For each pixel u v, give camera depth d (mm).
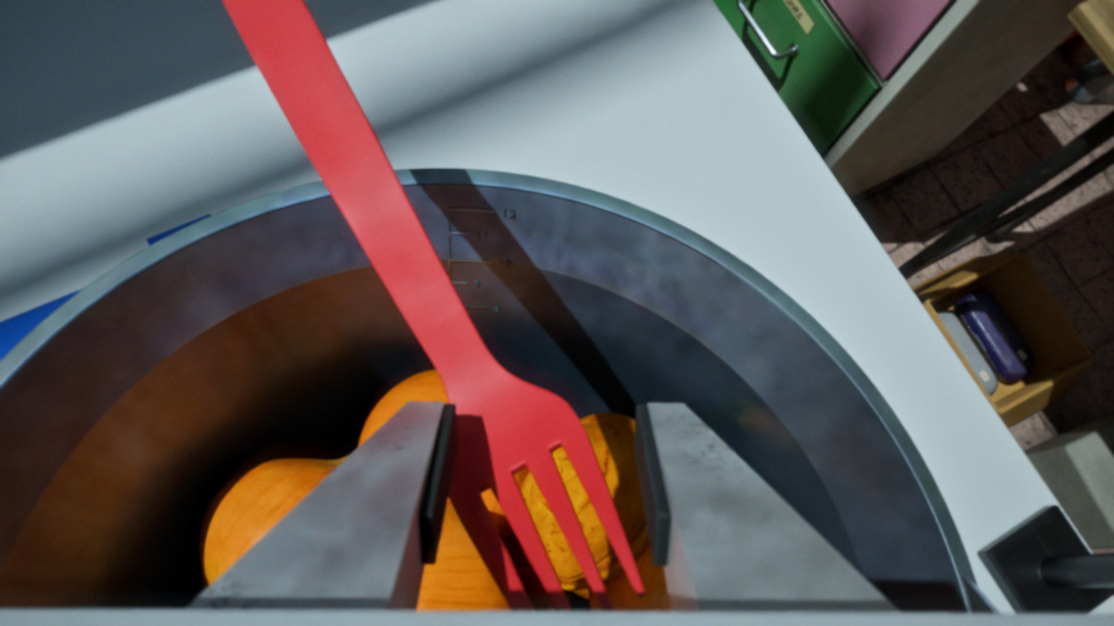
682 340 309
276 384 340
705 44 592
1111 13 743
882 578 276
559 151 550
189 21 547
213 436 333
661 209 546
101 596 305
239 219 259
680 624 67
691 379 324
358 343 345
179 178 512
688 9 599
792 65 1133
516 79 564
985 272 1317
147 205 505
